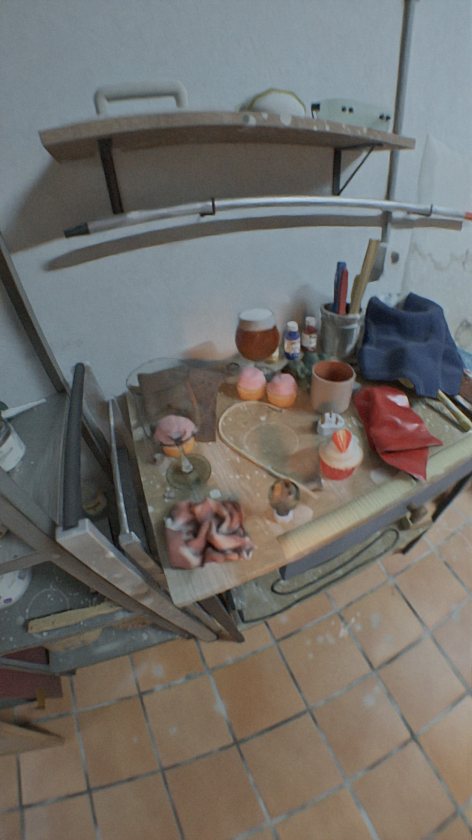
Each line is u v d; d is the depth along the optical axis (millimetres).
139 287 534
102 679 796
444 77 394
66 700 730
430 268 772
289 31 291
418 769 546
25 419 509
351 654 842
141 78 288
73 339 541
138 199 422
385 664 801
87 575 384
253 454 491
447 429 505
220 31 270
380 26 305
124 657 860
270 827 482
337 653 851
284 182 492
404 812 470
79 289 484
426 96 420
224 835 469
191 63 294
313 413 557
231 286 613
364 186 547
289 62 329
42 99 258
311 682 789
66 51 227
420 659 791
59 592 589
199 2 233
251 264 595
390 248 639
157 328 609
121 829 466
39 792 509
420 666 774
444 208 594
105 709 723
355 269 700
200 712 733
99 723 687
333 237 616
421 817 452
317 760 609
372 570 1061
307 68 342
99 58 249
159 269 527
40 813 467
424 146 508
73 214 393
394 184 549
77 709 713
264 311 564
